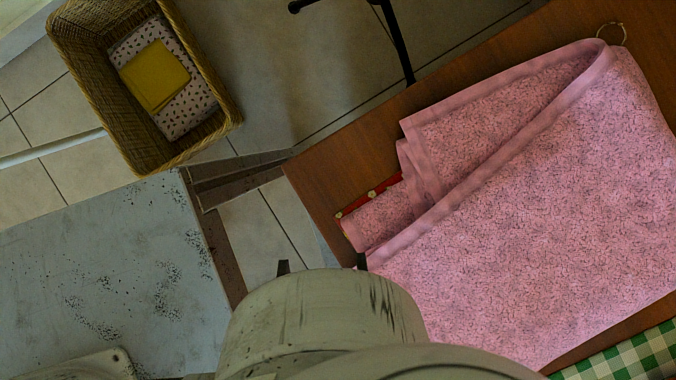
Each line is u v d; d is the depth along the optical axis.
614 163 0.292
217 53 1.095
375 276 0.172
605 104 0.283
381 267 0.328
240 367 0.123
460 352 0.066
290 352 0.121
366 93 1.079
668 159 0.280
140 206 0.348
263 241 1.140
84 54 1.026
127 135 1.015
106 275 0.357
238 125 1.053
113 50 1.062
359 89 1.079
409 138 0.315
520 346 0.313
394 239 0.321
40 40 1.126
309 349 0.120
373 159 0.339
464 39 1.048
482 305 0.312
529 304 0.308
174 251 0.350
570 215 0.300
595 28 0.316
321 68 1.080
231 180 0.475
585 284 0.304
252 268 1.150
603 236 0.300
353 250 0.348
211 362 0.358
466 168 0.313
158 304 0.356
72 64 0.968
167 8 0.929
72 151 1.153
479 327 0.316
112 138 0.964
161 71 1.053
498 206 0.302
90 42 1.077
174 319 0.356
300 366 0.115
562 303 0.307
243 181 0.489
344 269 0.173
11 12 0.982
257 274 1.151
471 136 0.312
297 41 1.077
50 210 1.176
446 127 0.313
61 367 0.363
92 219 0.352
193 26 1.092
